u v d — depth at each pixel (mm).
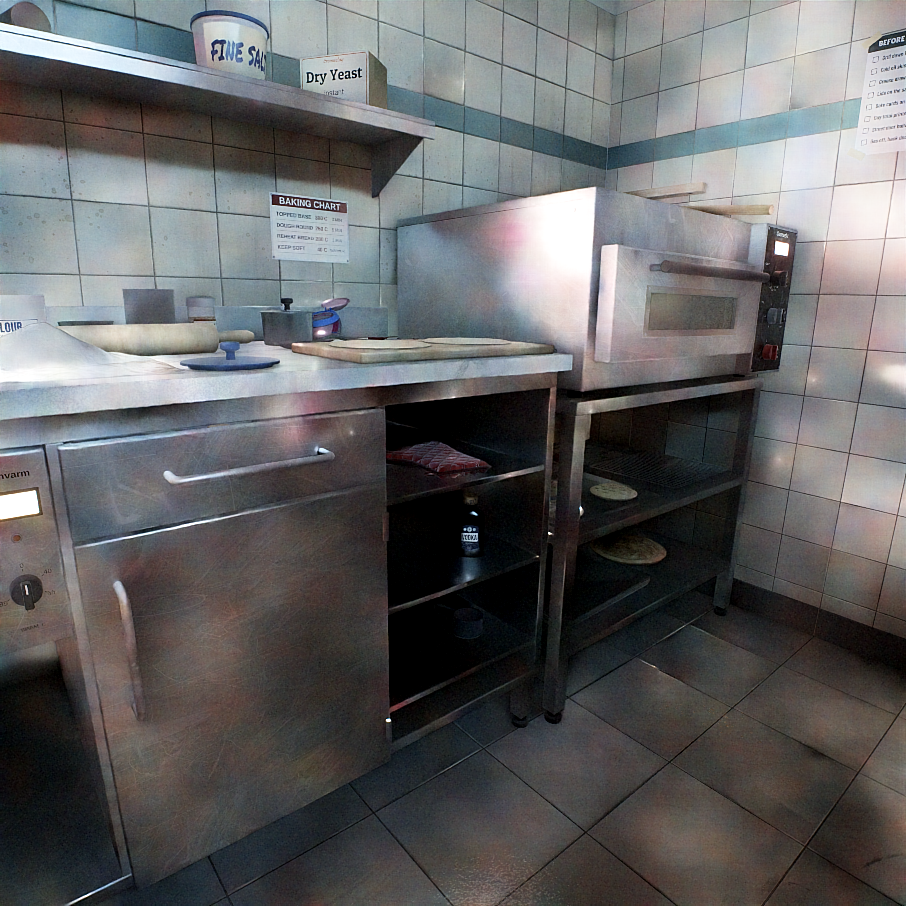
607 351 1204
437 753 1349
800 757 1338
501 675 1371
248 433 823
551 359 1167
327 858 1078
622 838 1129
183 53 1258
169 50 1239
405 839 1123
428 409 1570
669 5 1907
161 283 1329
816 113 1633
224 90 1090
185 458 775
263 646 904
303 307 1531
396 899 1002
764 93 1730
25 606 663
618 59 2082
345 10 1462
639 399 1385
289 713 959
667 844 1115
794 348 1781
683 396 1509
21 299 976
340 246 1584
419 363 971
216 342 1101
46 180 1153
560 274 1236
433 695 1296
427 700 1279
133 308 1117
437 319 1574
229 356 869
